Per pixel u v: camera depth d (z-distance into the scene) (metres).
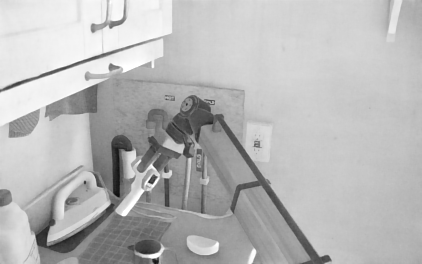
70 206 1.198
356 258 1.297
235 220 1.298
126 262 1.083
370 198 1.218
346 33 1.089
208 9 1.189
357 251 1.288
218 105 1.262
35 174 1.191
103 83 1.381
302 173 1.263
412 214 1.189
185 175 1.338
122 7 0.945
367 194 1.217
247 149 1.255
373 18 1.052
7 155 1.065
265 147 1.235
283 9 1.123
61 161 1.314
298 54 1.151
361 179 1.208
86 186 1.305
